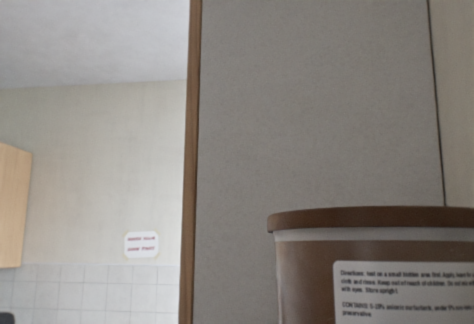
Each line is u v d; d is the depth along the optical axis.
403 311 0.187
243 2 0.617
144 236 2.640
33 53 2.463
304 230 0.214
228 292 0.540
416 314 0.186
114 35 2.247
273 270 0.537
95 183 2.759
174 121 2.762
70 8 2.002
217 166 0.574
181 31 2.199
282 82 0.584
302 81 0.580
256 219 0.553
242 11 0.614
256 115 0.580
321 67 0.580
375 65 0.569
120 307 2.576
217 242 0.554
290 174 0.557
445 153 0.521
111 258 2.645
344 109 0.564
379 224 0.191
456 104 0.480
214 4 0.623
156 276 2.580
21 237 2.722
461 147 0.467
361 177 0.543
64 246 2.706
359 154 0.549
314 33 0.591
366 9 0.587
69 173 2.801
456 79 0.478
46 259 2.707
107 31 2.207
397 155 0.542
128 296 2.582
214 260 0.550
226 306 0.537
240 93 0.590
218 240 0.555
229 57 0.603
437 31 0.542
